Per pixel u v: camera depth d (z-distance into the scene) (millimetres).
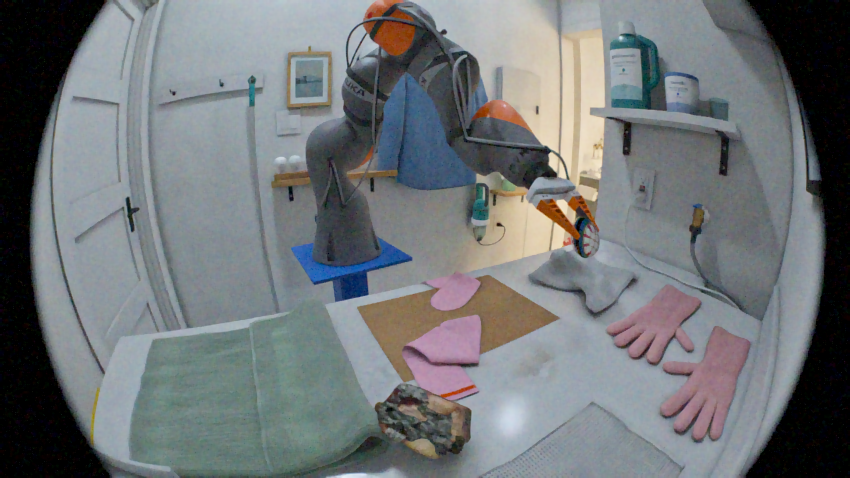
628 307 512
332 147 835
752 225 445
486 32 1614
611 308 515
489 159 600
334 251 943
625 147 772
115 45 484
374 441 267
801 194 194
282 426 263
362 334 465
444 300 564
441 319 508
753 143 400
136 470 52
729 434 172
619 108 637
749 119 392
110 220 699
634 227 796
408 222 1744
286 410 289
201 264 1254
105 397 204
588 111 2991
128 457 139
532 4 1697
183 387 292
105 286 611
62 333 237
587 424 270
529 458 249
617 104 665
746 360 281
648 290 568
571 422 281
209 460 201
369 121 831
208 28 942
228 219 1275
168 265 1162
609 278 615
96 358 382
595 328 461
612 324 448
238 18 1000
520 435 280
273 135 1275
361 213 951
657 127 666
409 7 592
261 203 1337
